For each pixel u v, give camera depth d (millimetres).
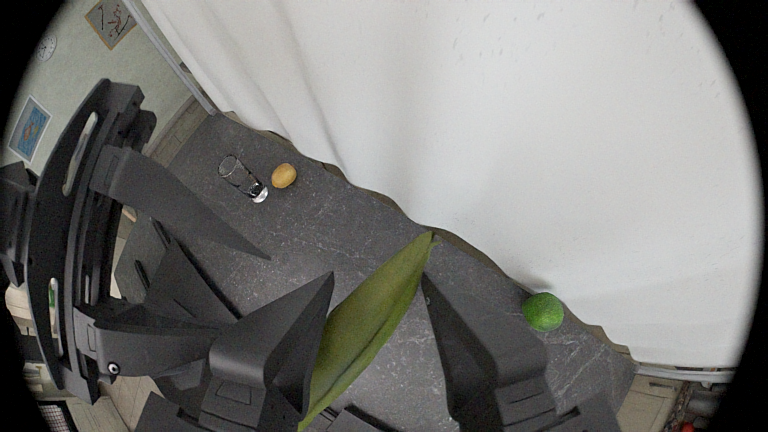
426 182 288
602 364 298
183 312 373
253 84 349
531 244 270
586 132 112
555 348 334
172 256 425
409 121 213
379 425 323
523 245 287
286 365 83
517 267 340
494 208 274
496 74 121
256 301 409
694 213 54
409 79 166
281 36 195
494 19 85
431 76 146
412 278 114
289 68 247
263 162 508
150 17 827
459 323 77
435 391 338
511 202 241
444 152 219
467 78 132
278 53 224
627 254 138
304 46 179
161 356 53
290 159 502
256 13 165
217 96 524
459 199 304
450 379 82
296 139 439
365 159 357
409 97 184
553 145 144
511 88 126
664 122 54
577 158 134
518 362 51
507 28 87
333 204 459
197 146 561
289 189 478
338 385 101
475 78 130
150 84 1320
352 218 447
